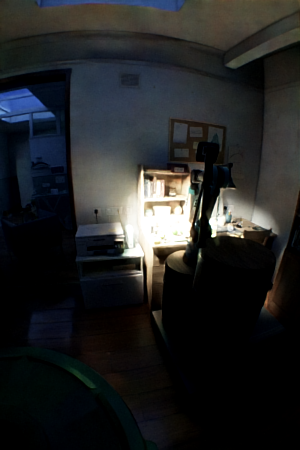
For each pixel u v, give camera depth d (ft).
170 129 5.880
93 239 5.337
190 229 4.120
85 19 3.165
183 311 4.213
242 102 5.969
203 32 3.888
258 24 2.889
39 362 1.569
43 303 6.279
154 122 5.700
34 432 0.918
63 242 11.342
